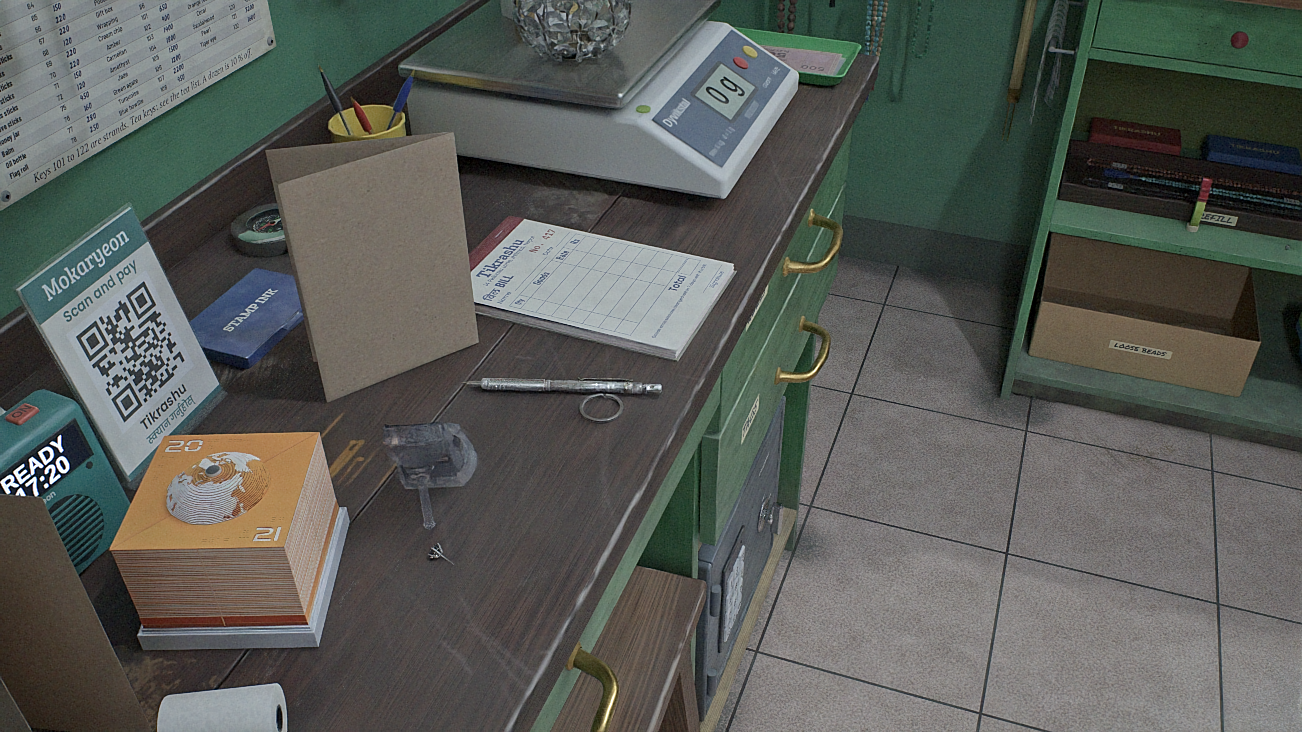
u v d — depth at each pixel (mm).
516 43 1083
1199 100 2128
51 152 823
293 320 874
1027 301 2044
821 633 1724
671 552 1140
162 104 921
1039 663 1672
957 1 2195
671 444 780
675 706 1136
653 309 889
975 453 2059
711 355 854
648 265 942
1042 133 2287
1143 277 2297
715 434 1047
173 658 624
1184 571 1818
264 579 600
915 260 2563
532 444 772
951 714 1601
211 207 991
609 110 1021
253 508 608
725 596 1417
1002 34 2201
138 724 572
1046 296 2351
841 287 2514
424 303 818
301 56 1091
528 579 672
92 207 879
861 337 2358
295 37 1076
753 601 1649
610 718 698
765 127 1112
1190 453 2054
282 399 814
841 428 2119
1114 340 2098
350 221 747
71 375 688
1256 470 2014
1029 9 2108
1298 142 2105
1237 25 1652
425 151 755
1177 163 2083
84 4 822
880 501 1959
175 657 625
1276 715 1588
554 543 696
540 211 1038
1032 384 2177
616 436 779
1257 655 1676
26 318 820
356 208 745
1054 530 1897
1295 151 2074
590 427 787
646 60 1045
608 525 709
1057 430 2110
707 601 1334
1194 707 1603
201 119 977
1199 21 1668
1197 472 2011
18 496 473
